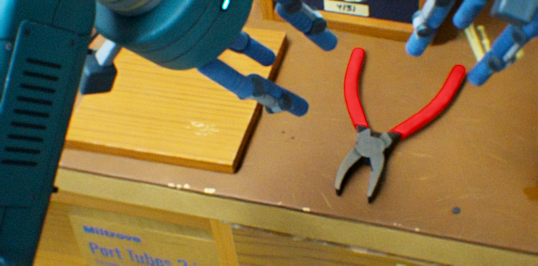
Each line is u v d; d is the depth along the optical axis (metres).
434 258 0.823
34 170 0.496
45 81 0.487
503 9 0.573
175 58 0.574
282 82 0.952
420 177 0.841
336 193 0.832
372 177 0.829
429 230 0.798
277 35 0.982
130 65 0.973
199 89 0.935
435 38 0.975
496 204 0.811
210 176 0.870
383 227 0.814
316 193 0.841
